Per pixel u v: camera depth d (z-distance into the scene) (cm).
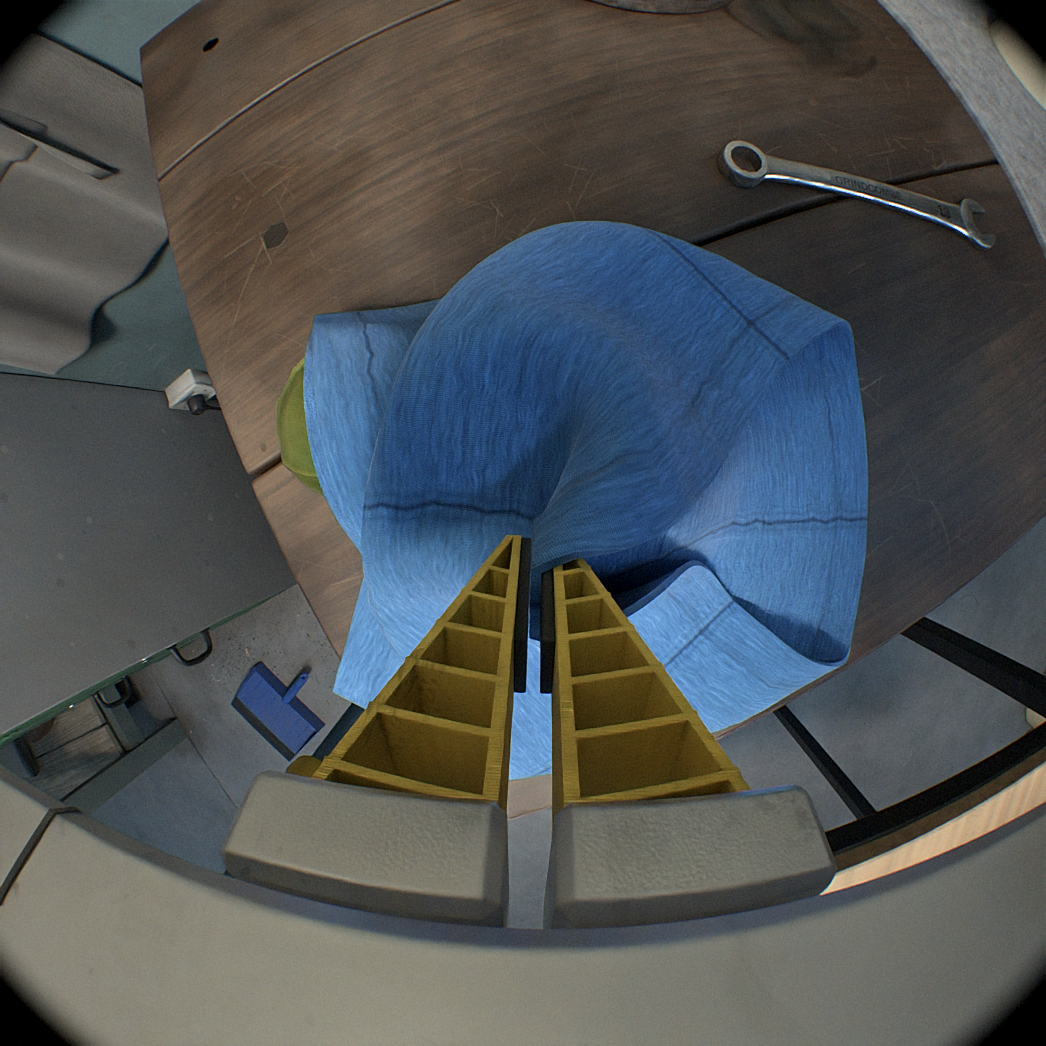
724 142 16.5
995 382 16.6
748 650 17.8
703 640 18.7
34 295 32.4
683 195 17.1
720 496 16.1
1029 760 18.4
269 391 19.2
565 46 16.2
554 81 16.6
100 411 57.7
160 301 53.1
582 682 5.9
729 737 111.2
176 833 131.8
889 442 17.6
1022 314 15.9
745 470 17.4
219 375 19.3
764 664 17.4
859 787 111.0
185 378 74.8
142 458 65.0
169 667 120.9
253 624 116.2
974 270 15.9
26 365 38.0
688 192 17.0
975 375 16.7
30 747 106.9
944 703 106.1
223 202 18.2
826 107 15.6
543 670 7.4
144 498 62.7
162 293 51.8
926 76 14.1
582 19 15.9
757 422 17.5
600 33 16.0
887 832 20.2
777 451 17.8
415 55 16.7
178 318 59.5
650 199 17.2
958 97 14.0
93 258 34.5
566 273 13.6
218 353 19.2
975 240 15.2
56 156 19.2
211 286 18.8
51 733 103.5
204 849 131.3
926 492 17.7
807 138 16.0
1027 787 17.5
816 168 15.7
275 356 19.0
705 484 11.4
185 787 127.3
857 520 17.9
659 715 5.9
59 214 26.6
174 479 71.4
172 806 129.7
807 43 14.8
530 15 16.0
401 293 18.4
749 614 18.0
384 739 5.5
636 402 10.1
